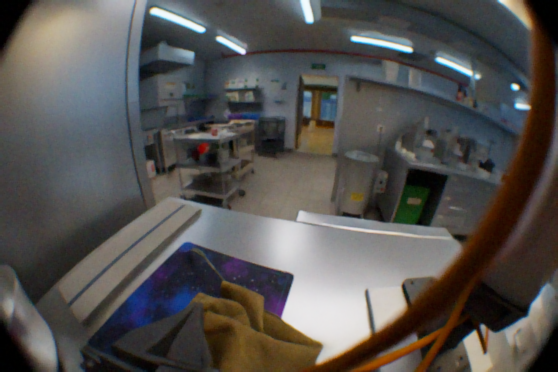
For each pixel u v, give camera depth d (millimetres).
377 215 2149
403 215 1687
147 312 167
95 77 225
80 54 160
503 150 1375
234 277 248
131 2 206
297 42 3232
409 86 1469
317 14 1915
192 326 85
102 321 126
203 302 129
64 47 112
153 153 3097
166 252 279
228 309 154
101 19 161
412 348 62
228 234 344
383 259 283
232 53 4021
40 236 137
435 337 67
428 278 207
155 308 176
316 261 288
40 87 97
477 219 1300
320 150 5326
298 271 268
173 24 1885
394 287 215
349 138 2098
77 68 170
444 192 1348
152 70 2842
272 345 137
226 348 124
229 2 1578
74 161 227
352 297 219
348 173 1821
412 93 1663
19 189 90
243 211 2172
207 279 239
